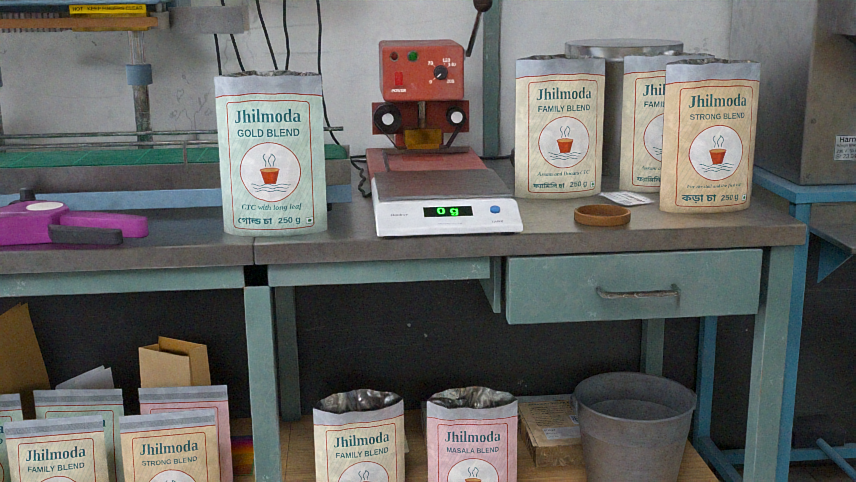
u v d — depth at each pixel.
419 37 2.093
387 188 1.579
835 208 1.771
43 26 1.582
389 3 2.069
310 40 2.074
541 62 1.667
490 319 2.269
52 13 1.581
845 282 2.327
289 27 2.063
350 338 2.250
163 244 1.469
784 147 1.867
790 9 1.823
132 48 1.739
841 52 1.753
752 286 1.566
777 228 1.543
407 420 2.209
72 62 2.041
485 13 2.048
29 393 1.998
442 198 1.545
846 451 2.259
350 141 2.135
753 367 1.650
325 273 1.510
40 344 2.187
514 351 2.295
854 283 2.330
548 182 1.722
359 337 2.251
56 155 1.699
